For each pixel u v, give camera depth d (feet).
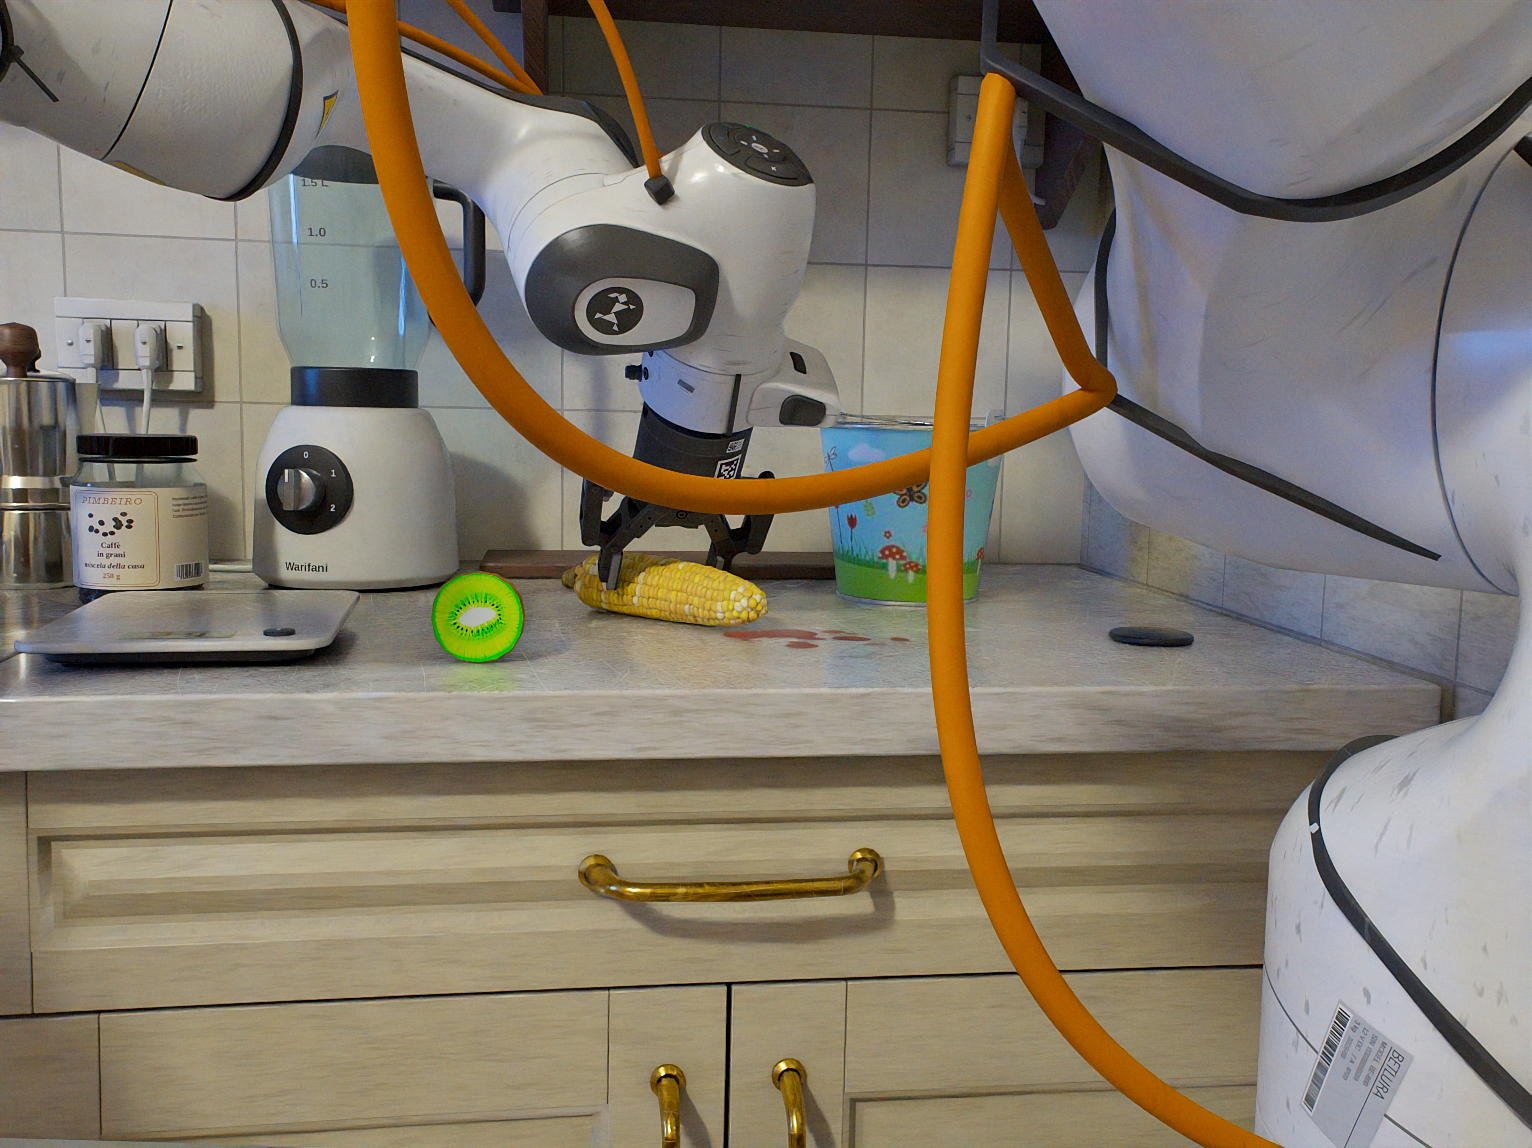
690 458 2.975
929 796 2.739
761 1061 2.753
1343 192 0.838
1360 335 0.994
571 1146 2.741
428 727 2.487
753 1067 2.752
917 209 4.562
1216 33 0.763
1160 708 2.678
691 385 2.830
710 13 4.255
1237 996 2.881
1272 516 1.136
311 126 2.273
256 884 2.579
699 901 2.552
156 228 4.248
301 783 2.566
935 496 0.888
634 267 2.531
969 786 0.887
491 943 2.650
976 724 2.630
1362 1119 1.053
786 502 0.913
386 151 0.697
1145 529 4.245
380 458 3.673
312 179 3.588
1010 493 4.719
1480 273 0.960
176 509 3.322
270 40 2.144
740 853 2.707
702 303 2.633
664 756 2.554
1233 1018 2.886
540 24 3.654
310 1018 2.619
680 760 2.660
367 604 3.514
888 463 0.977
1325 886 1.065
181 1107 2.605
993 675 2.749
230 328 4.310
